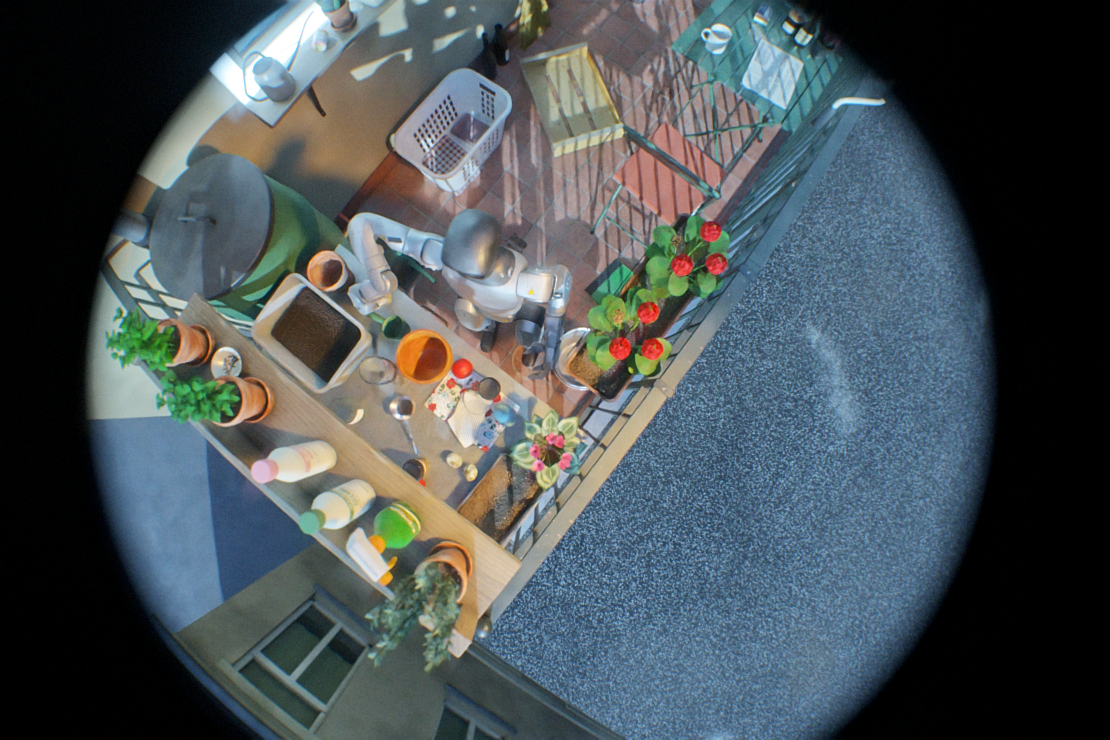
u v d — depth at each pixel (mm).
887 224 2053
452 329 2085
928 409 2028
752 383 2028
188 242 987
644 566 2008
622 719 1983
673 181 1613
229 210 990
